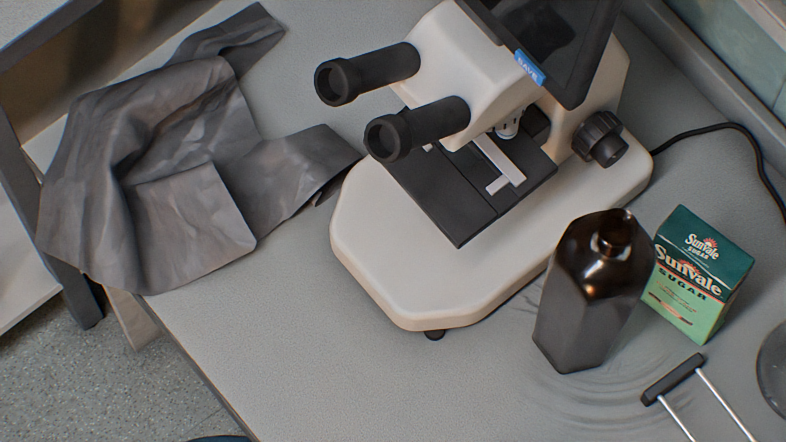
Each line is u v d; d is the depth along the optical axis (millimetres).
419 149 1696
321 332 1826
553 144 1757
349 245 1798
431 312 1774
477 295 1779
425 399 1801
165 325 1830
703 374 1779
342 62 1434
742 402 1797
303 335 1825
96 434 2547
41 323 2607
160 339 2598
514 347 1820
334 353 1818
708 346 1819
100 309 2615
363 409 1797
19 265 2404
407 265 1790
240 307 1836
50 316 2611
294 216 1872
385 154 1429
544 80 1360
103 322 2607
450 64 1489
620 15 1955
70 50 2520
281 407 1798
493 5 1360
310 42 1945
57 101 2492
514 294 1840
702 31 1869
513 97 1507
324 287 1844
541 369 1811
